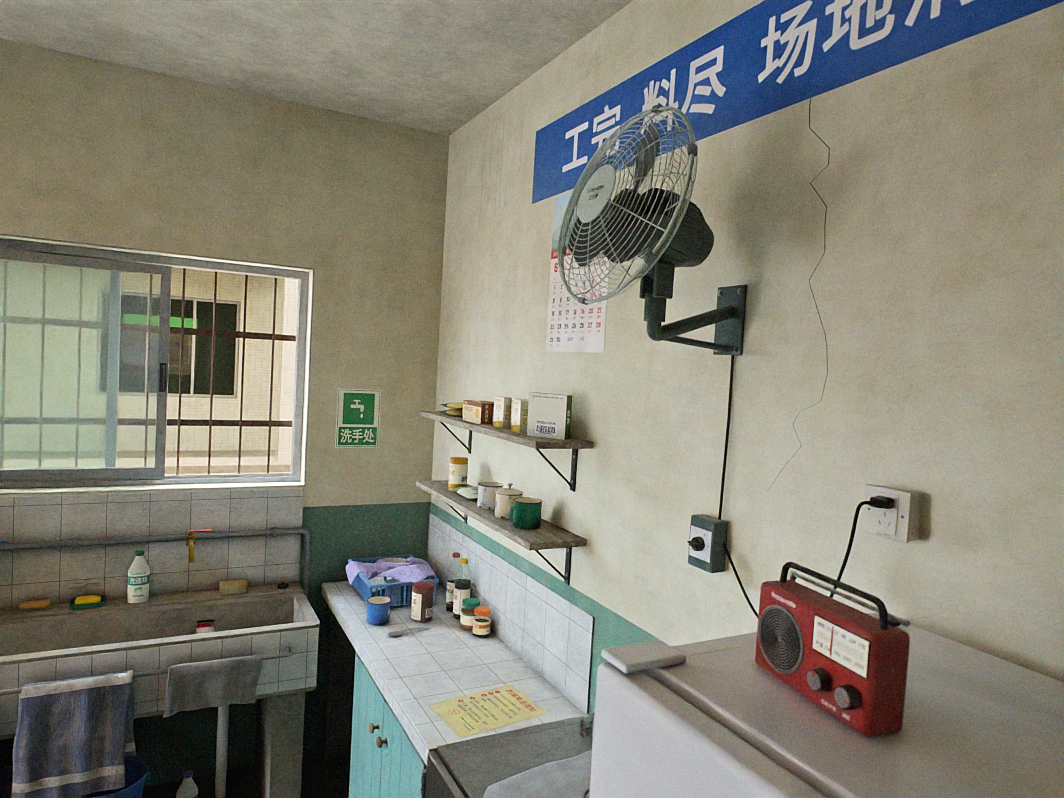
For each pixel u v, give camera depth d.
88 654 2.330
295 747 2.708
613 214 1.446
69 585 2.713
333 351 3.120
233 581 2.947
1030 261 1.056
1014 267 1.076
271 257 2.973
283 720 2.680
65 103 2.605
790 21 1.481
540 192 2.463
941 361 1.173
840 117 1.365
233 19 2.255
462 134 3.149
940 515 1.167
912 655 1.019
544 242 2.429
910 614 1.209
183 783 2.633
